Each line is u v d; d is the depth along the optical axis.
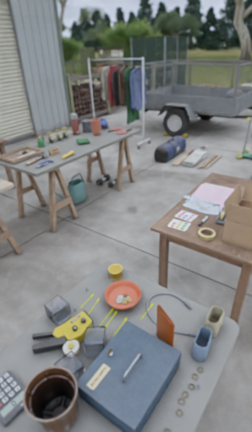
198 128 6.633
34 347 1.072
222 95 6.700
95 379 0.911
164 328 1.034
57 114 6.829
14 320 2.121
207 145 5.522
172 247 2.801
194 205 2.066
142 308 1.254
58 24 6.065
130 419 0.805
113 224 3.207
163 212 3.395
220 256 1.684
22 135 6.328
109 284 1.387
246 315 2.079
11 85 5.756
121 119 7.777
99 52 13.818
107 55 13.640
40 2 5.599
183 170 4.496
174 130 6.069
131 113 5.403
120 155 3.763
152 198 3.719
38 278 2.500
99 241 2.935
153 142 5.849
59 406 0.912
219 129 6.482
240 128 6.490
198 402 0.914
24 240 3.007
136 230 3.084
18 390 0.948
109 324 1.190
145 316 1.217
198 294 2.269
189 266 2.554
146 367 0.940
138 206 3.548
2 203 3.757
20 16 5.354
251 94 6.056
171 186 4.010
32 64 5.895
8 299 2.303
